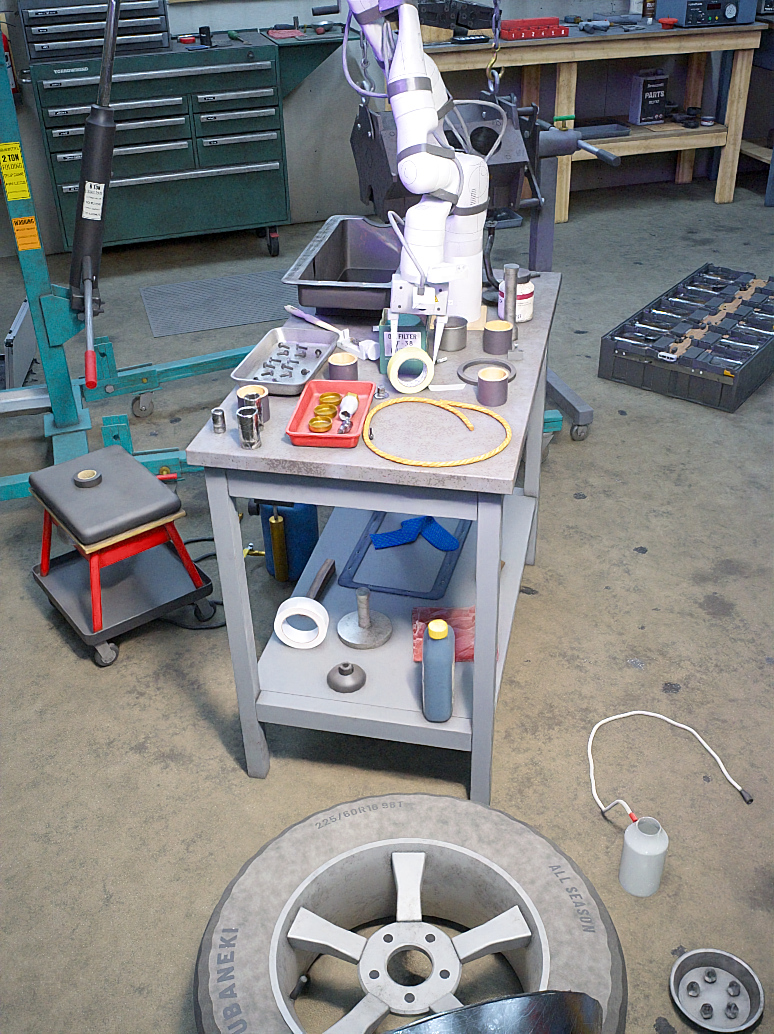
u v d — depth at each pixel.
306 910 1.661
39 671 2.473
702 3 4.865
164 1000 1.747
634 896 1.898
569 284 4.548
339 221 2.350
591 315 4.243
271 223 4.834
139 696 2.391
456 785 2.139
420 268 1.647
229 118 4.498
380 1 1.655
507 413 1.803
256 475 1.750
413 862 1.736
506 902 1.687
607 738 2.238
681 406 3.541
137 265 4.921
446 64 4.660
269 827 2.059
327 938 1.623
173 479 3.000
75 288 2.939
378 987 1.572
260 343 1.996
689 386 3.555
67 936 1.857
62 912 1.901
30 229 2.825
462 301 2.096
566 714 2.304
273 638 2.212
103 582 2.604
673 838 2.007
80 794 2.143
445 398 1.858
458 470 1.643
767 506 2.997
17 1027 1.710
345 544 2.503
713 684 2.371
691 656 2.455
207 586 2.533
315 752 2.228
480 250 2.063
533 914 1.629
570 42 4.775
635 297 4.399
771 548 2.819
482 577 1.755
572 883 1.665
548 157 3.186
